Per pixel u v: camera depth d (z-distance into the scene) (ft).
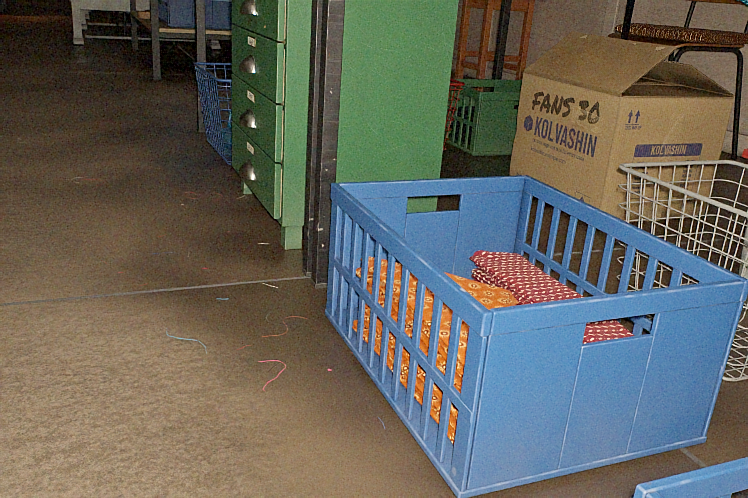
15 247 4.969
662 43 8.760
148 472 2.868
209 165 7.398
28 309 4.114
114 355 3.701
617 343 2.827
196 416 3.249
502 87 9.661
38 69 12.801
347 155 5.162
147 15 14.342
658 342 2.918
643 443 3.121
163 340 3.885
